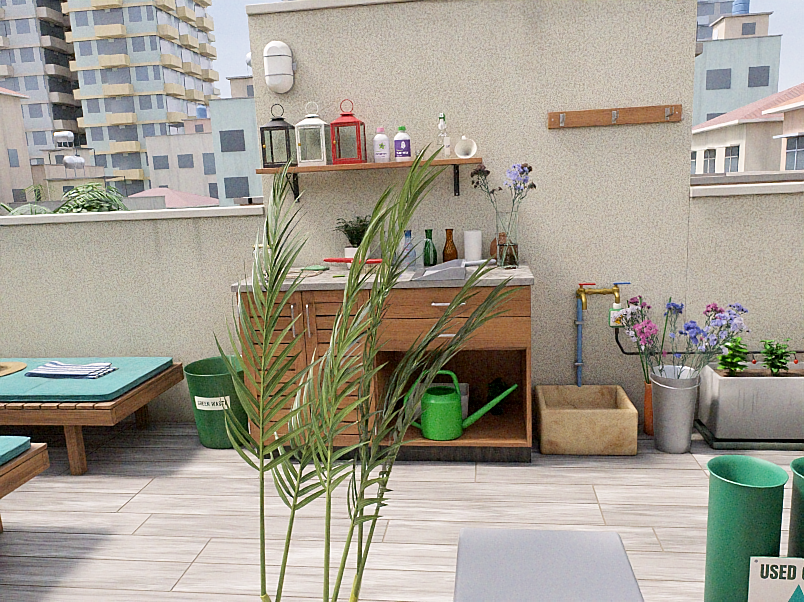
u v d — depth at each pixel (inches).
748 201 110.12
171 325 128.76
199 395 115.36
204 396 114.98
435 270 108.21
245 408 43.85
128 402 109.89
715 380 107.57
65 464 114.22
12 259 130.55
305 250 122.10
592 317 117.43
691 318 115.15
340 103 115.93
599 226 114.15
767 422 106.26
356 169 113.76
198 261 125.37
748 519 43.23
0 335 134.30
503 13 109.44
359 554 45.82
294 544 85.13
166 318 128.61
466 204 116.46
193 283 126.40
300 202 120.43
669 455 106.51
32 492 103.91
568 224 114.79
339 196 119.24
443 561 79.77
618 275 115.36
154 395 118.34
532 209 115.10
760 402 105.77
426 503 94.31
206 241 124.36
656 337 110.87
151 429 129.23
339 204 119.53
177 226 124.54
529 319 99.03
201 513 94.50
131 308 129.19
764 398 105.56
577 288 116.77
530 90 111.26
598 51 108.64
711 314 109.00
